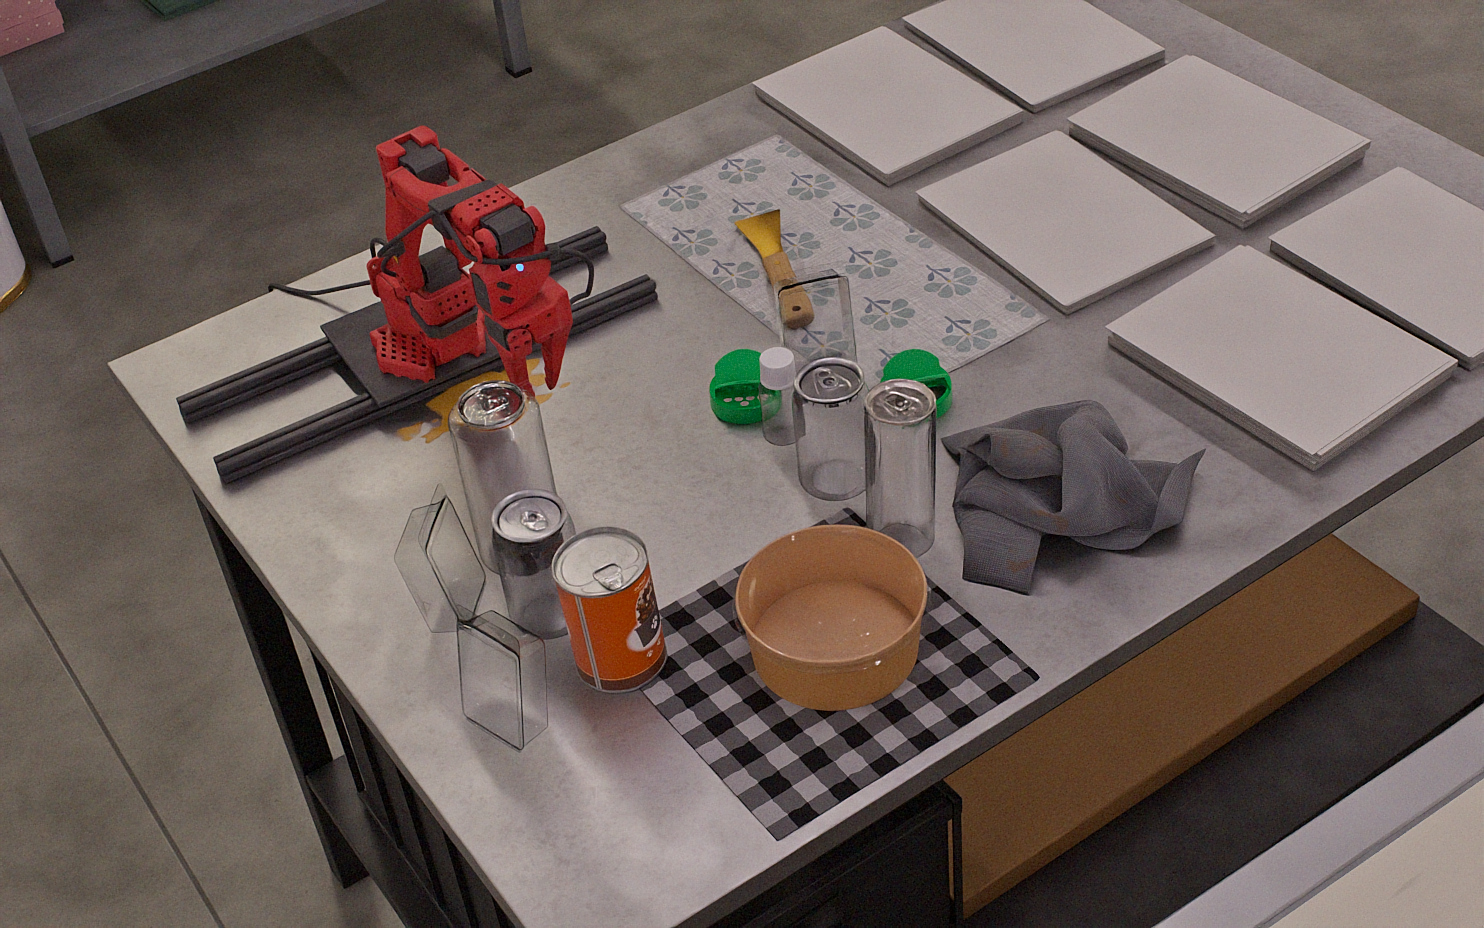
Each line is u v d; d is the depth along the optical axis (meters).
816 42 3.871
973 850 2.079
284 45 4.032
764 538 1.667
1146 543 1.627
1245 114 2.061
